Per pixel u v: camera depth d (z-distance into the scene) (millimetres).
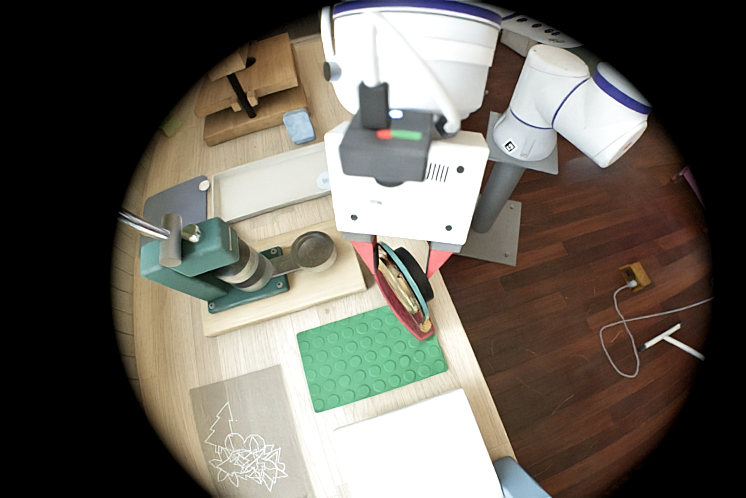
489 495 269
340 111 551
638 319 1173
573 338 1141
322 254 378
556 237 1313
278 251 397
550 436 1004
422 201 199
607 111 477
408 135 100
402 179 107
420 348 380
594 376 1085
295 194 469
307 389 363
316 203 467
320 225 427
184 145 524
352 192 199
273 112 508
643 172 1497
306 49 654
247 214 438
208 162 503
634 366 1097
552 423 1021
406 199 199
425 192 193
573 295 1210
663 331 1152
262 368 370
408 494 269
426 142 99
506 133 730
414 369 371
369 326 390
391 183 123
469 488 272
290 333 389
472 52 119
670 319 1173
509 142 734
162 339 379
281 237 419
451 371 374
